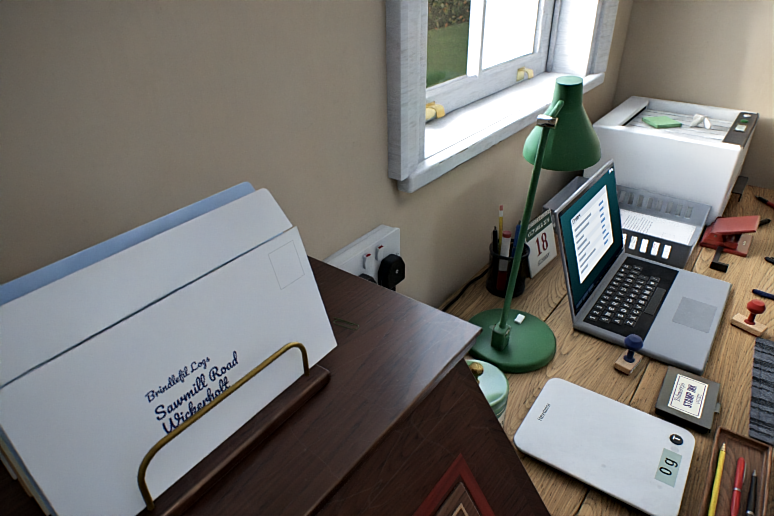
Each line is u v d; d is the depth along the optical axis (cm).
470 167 104.5
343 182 73.9
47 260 44.8
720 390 84.8
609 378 87.5
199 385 34.3
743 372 88.2
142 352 31.3
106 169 46.5
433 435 43.6
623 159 139.7
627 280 109.8
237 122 56.4
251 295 37.4
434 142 96.9
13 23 37.8
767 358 90.5
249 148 58.7
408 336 47.3
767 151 154.9
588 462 71.2
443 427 44.6
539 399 81.3
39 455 27.1
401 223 89.8
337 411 39.7
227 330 35.9
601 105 165.9
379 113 75.7
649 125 148.5
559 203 140.3
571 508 67.3
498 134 103.4
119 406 30.3
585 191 100.8
